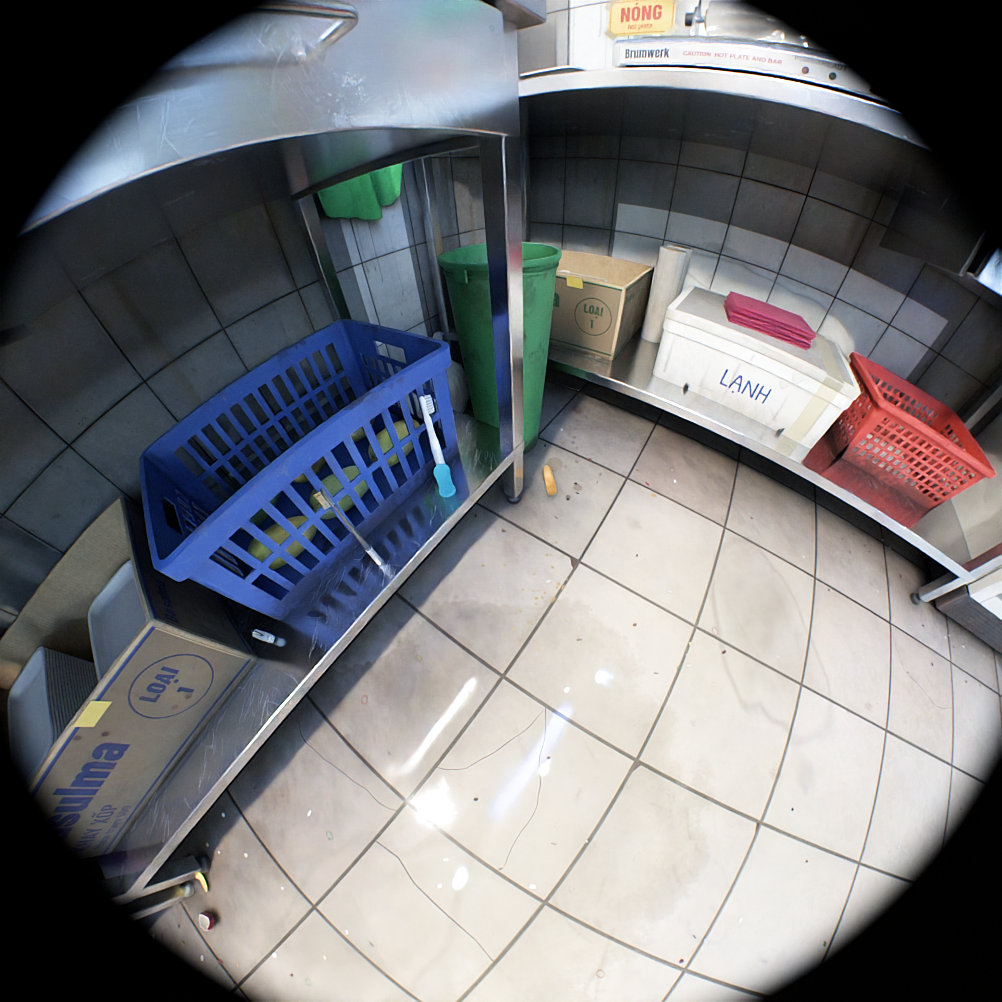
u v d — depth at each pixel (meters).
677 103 0.290
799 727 0.418
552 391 1.075
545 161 0.791
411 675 0.554
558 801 0.411
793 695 0.458
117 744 0.188
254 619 0.424
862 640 0.489
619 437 0.921
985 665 0.336
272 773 0.421
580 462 0.864
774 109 0.202
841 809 0.298
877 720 0.377
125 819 0.187
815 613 0.552
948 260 0.186
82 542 0.299
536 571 0.678
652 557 0.681
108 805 0.166
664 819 0.371
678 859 0.323
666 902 0.279
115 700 0.189
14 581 0.239
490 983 0.213
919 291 0.398
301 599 0.445
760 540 0.683
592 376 0.797
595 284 0.687
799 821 0.312
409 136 0.188
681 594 0.622
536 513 0.769
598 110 0.398
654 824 0.368
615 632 0.587
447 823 0.393
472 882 0.330
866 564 0.601
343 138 0.149
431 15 0.088
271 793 0.398
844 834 0.267
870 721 0.382
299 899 0.282
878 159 0.190
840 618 0.532
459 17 0.097
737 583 0.623
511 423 0.570
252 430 0.651
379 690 0.535
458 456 0.617
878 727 0.368
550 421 0.977
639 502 0.774
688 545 0.692
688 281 0.862
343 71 0.090
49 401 0.247
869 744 0.354
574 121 0.502
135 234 0.149
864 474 0.549
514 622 0.613
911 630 0.468
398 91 0.120
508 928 0.278
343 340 0.600
